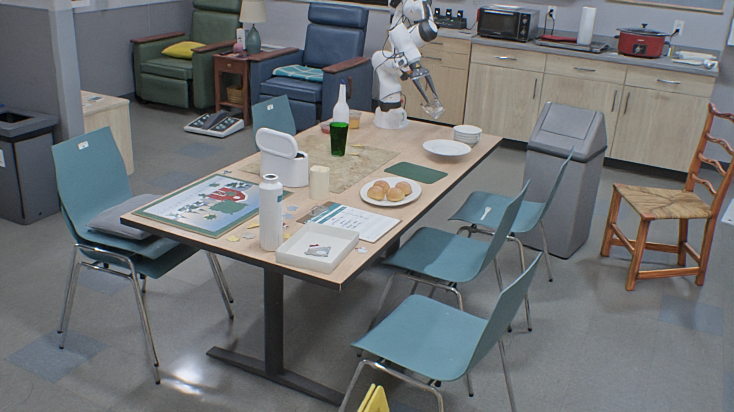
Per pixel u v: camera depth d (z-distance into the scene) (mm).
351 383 2232
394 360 2150
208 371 2773
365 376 2797
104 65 6137
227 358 2806
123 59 6330
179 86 6104
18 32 3892
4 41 3975
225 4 6523
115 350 2868
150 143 5438
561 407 2668
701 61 5027
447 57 5820
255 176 2811
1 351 2811
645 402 2715
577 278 3676
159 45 6471
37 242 3748
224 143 5526
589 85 5241
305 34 6811
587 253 3969
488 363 2921
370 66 5995
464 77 5811
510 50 5432
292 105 5624
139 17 6391
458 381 2795
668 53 5240
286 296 3356
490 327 1969
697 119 4961
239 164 2936
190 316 3145
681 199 3616
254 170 2870
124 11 6205
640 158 5247
